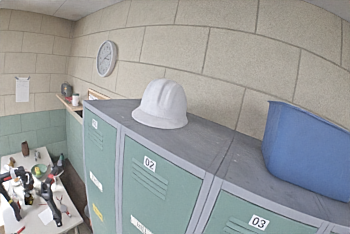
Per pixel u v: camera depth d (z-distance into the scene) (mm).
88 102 536
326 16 366
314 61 453
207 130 575
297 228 191
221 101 724
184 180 320
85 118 547
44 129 1639
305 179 264
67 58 1723
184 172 318
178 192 332
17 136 1232
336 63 383
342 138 197
